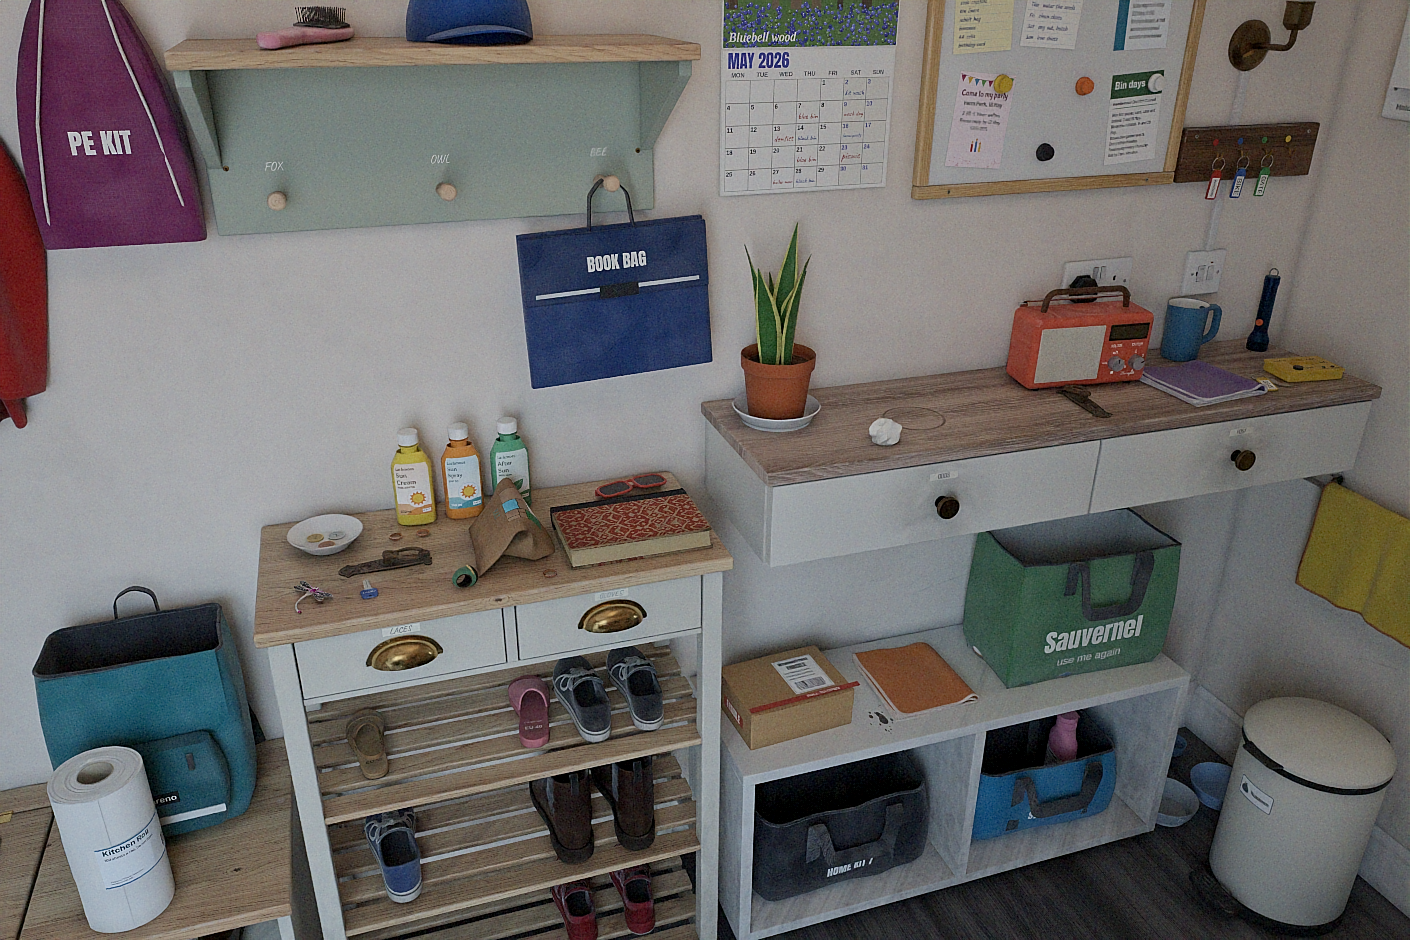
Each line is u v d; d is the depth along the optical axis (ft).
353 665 4.809
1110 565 6.413
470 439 5.632
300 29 4.151
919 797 6.671
